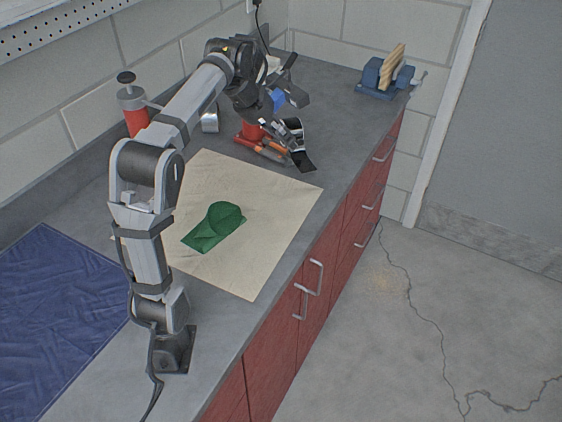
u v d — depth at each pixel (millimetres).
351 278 2013
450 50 1587
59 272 940
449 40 1566
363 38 1727
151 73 1230
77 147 1092
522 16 1405
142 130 588
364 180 1398
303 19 1806
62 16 904
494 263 2082
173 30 1246
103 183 1148
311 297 1319
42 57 923
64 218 1056
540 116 1574
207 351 814
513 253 2023
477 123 1711
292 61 1311
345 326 1836
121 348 817
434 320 1860
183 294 705
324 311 1636
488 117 1674
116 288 911
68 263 957
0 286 912
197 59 1392
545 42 1419
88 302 887
